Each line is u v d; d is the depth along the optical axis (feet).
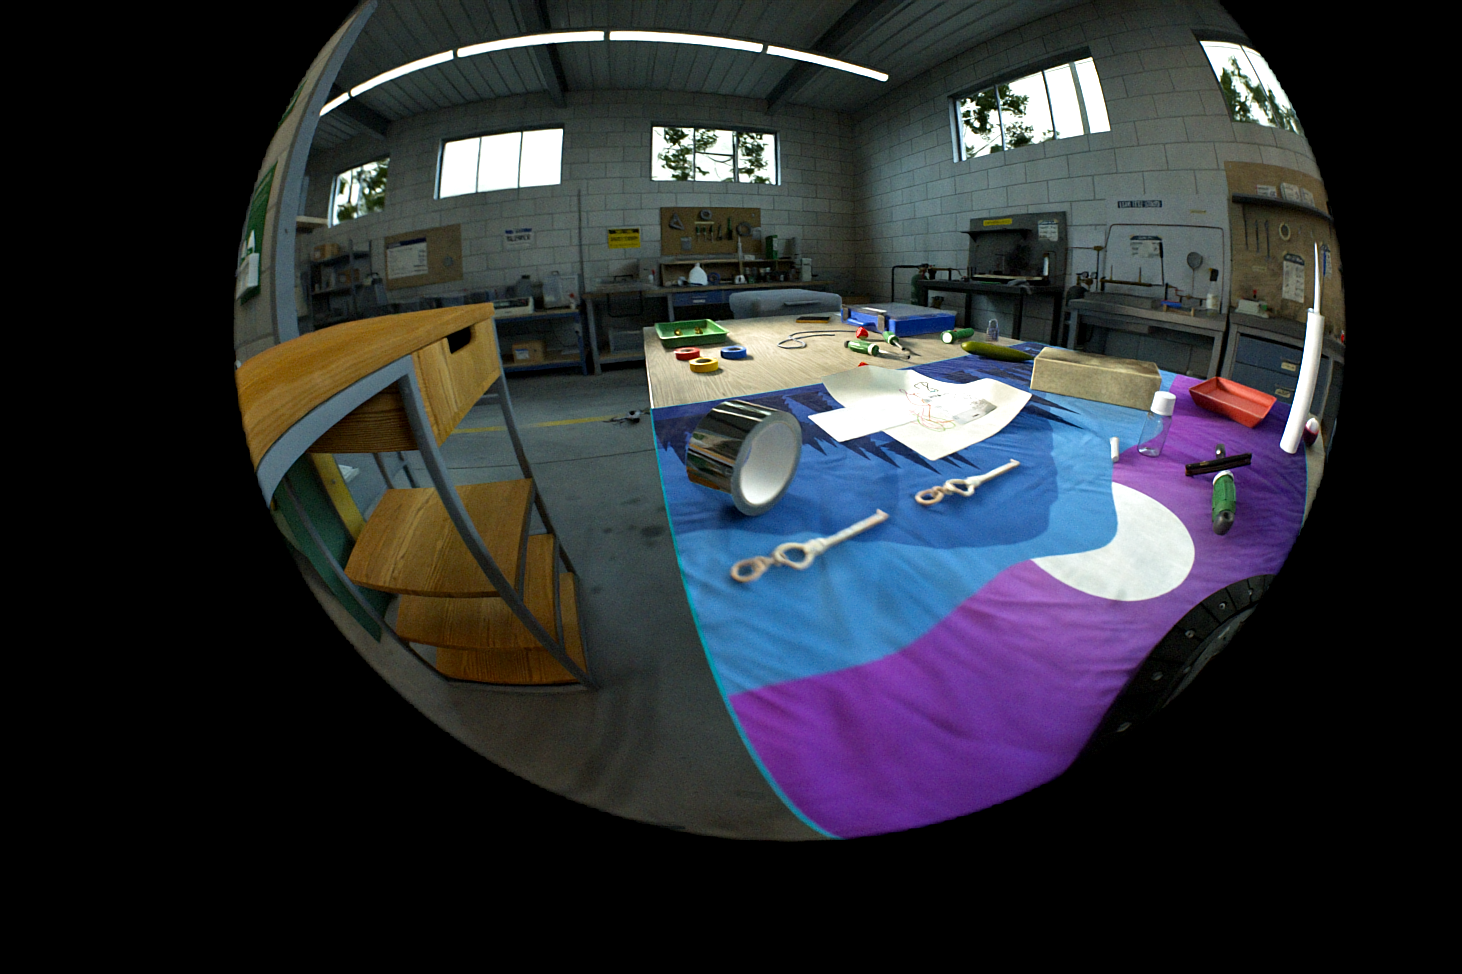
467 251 9.748
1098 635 0.358
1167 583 0.384
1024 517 0.822
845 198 15.375
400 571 1.021
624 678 1.763
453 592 1.112
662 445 1.372
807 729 0.315
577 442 6.060
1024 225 8.265
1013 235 8.643
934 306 10.800
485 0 3.839
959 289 8.303
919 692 0.371
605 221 11.706
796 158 14.136
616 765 0.766
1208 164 3.465
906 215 12.649
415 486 3.010
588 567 3.079
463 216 9.433
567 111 10.229
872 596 0.637
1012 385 1.918
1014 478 1.024
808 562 0.743
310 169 4.581
